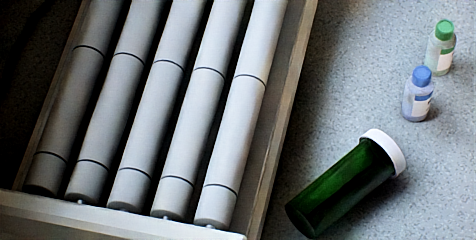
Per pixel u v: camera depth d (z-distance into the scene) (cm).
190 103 102.1
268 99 106.6
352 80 114.4
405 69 115.1
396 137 111.0
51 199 96.7
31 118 112.1
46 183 97.9
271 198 107.5
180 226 95.1
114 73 103.7
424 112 110.7
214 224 96.6
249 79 103.2
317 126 111.6
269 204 107.2
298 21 111.3
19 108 112.7
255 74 103.6
